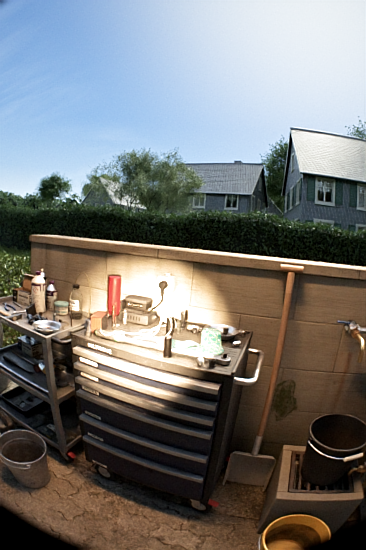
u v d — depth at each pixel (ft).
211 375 2.865
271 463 3.757
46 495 2.813
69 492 3.072
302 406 4.083
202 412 2.864
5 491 2.499
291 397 4.143
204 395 2.849
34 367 4.643
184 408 2.929
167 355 3.075
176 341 3.588
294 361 4.129
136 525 2.661
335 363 3.918
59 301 5.060
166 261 4.726
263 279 4.256
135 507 3.081
